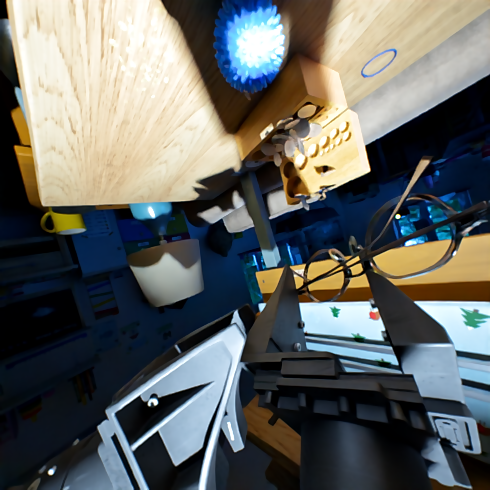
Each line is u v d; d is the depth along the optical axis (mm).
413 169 2319
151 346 2324
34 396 1560
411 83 363
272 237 588
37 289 1823
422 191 3310
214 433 115
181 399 123
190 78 238
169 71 223
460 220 81
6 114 713
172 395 124
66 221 696
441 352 87
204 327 176
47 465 165
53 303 1861
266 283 597
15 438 1501
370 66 309
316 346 396
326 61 273
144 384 113
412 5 241
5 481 1570
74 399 1851
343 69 297
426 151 3192
